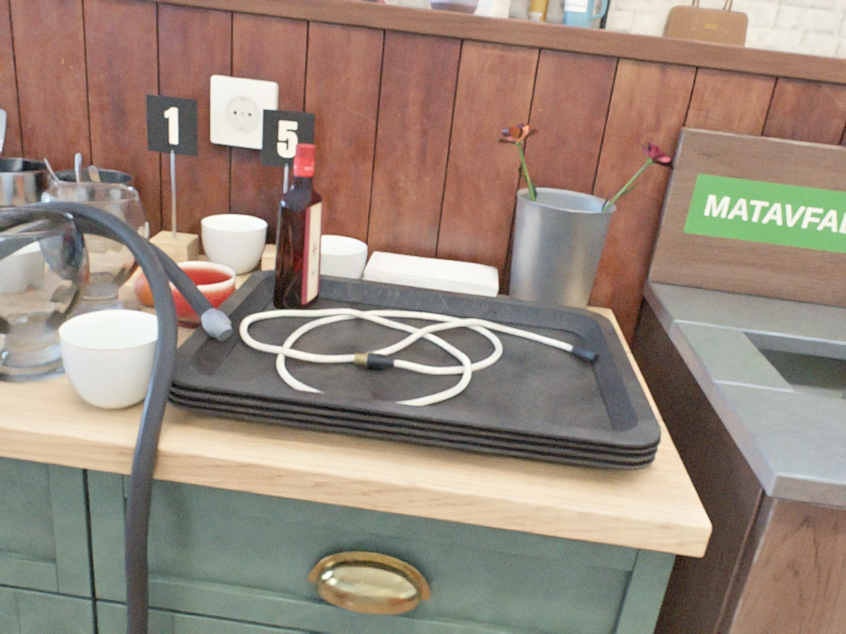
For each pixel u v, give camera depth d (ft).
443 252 3.184
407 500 1.798
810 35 8.666
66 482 1.925
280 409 1.864
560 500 1.785
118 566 2.013
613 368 2.265
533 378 2.246
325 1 2.842
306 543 1.964
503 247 3.153
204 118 3.061
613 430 1.988
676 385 2.599
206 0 2.877
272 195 3.155
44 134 3.142
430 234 3.159
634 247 3.106
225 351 2.162
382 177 3.088
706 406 2.281
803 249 2.971
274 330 2.369
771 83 2.830
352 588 1.878
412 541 1.933
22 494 1.984
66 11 2.952
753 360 2.367
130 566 1.802
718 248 2.999
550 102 2.923
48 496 1.979
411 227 3.155
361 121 3.011
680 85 2.860
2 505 2.003
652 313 3.033
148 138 2.919
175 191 3.185
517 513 1.785
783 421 1.970
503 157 3.016
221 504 1.910
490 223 3.120
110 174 3.117
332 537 1.950
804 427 1.950
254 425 1.952
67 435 1.815
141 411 1.955
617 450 1.824
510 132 2.592
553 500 1.782
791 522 1.787
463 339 2.477
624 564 1.873
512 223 3.159
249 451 1.833
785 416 2.001
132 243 2.066
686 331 2.555
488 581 1.959
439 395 2.027
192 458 1.806
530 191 2.714
